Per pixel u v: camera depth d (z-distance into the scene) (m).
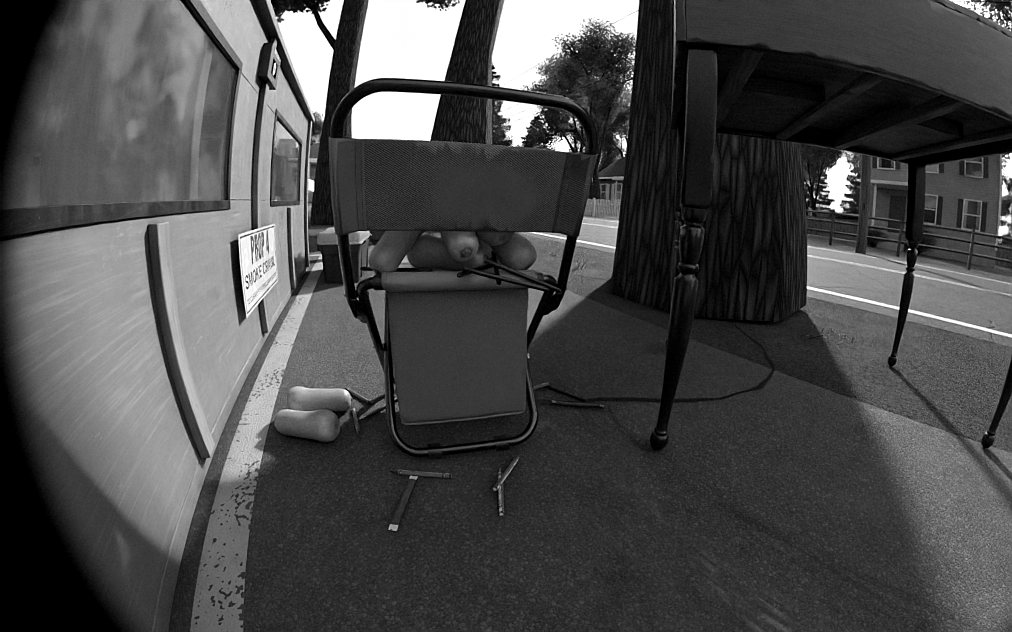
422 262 0.514
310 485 0.377
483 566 0.320
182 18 0.291
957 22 0.288
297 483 0.372
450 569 0.307
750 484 0.466
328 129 5.224
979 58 0.287
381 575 0.275
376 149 0.361
